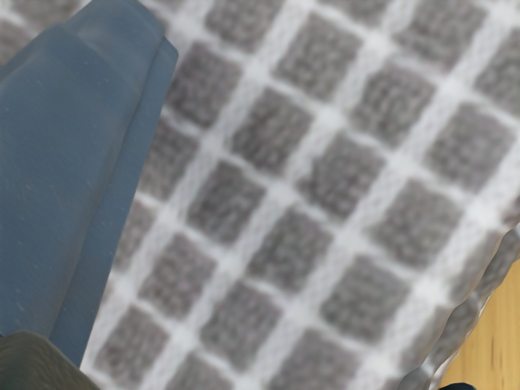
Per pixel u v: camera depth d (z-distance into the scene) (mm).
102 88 115
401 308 150
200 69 159
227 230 156
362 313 149
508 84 148
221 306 154
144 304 159
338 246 151
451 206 149
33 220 84
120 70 124
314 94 155
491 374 227
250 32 157
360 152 153
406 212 149
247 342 152
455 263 150
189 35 159
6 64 118
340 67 154
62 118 101
